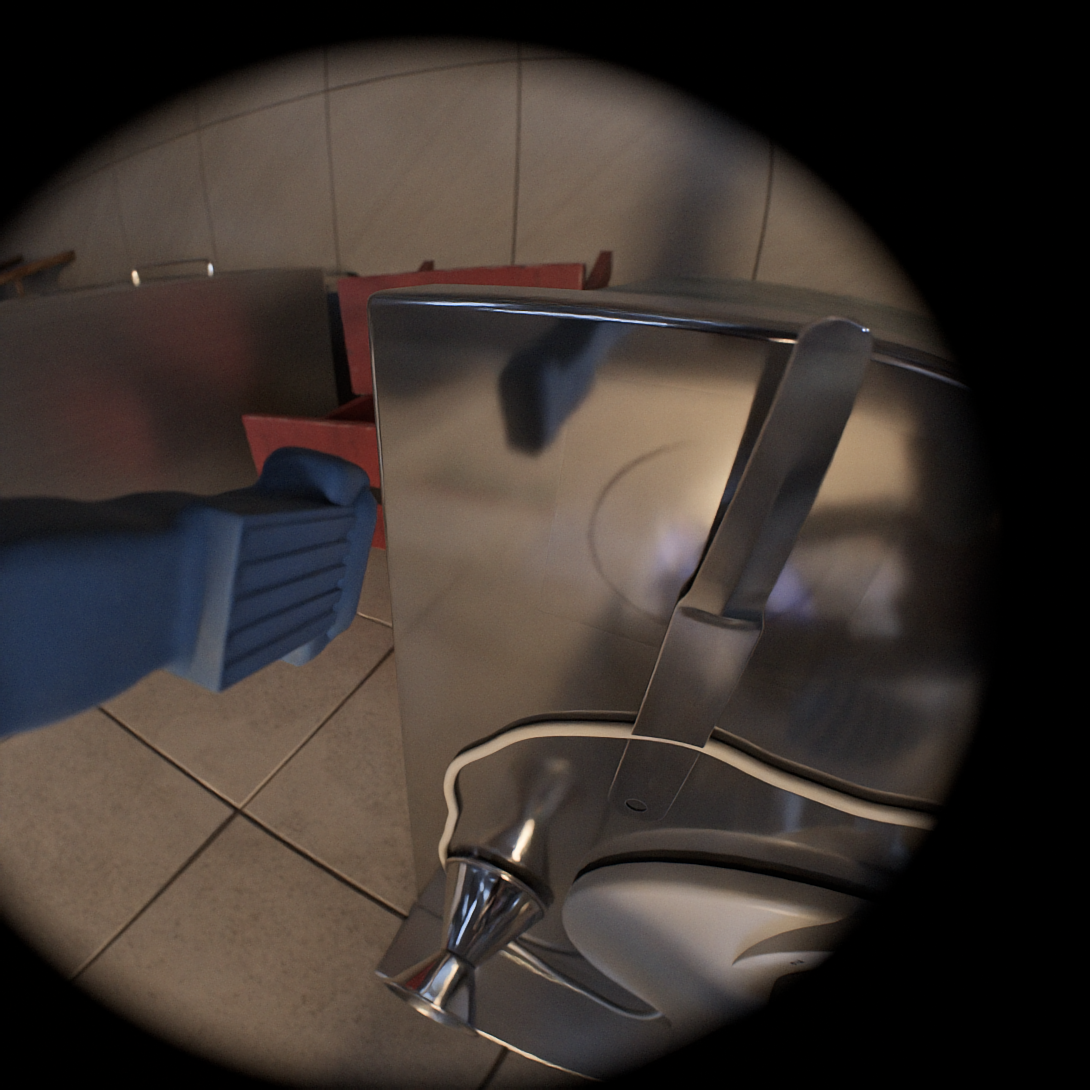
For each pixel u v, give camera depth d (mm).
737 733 129
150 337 652
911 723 101
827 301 349
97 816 442
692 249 697
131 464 692
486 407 116
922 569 85
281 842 430
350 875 406
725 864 161
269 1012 313
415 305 111
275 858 417
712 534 105
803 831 135
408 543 154
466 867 254
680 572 114
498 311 102
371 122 806
